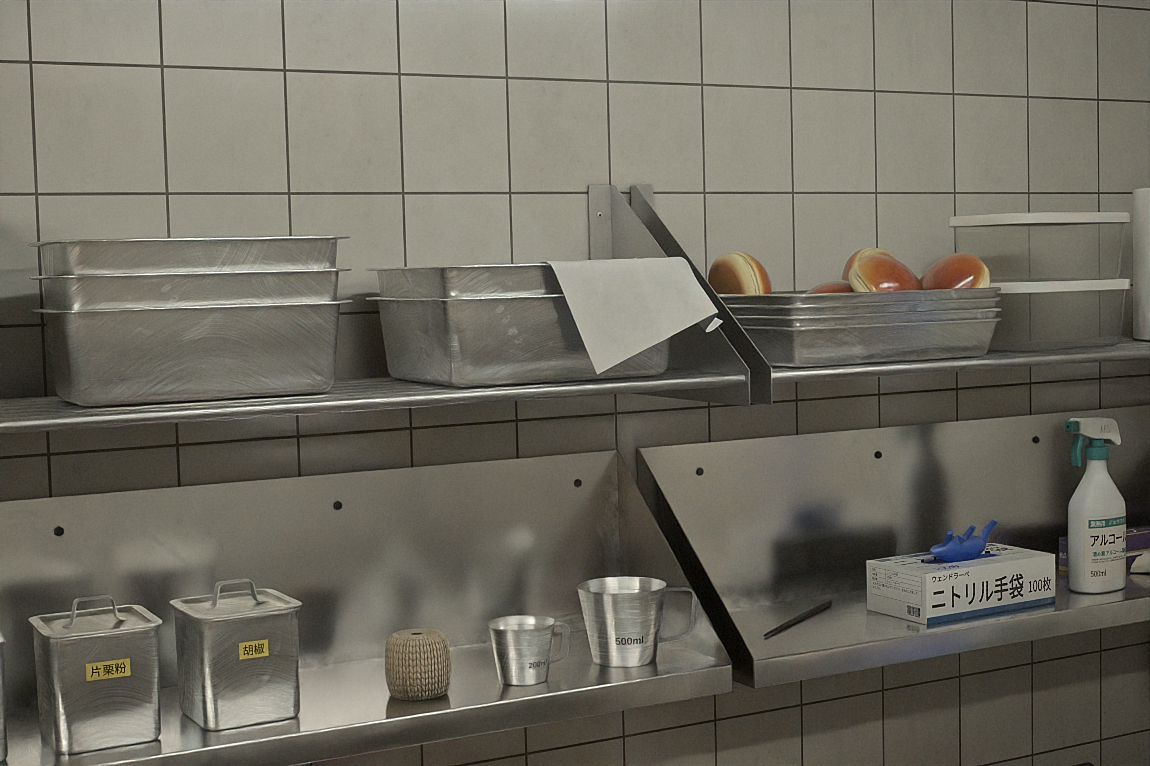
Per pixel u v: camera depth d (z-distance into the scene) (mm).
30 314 1854
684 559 2132
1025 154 2533
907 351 2067
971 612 2207
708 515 2287
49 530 1871
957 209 2475
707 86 2259
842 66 2363
